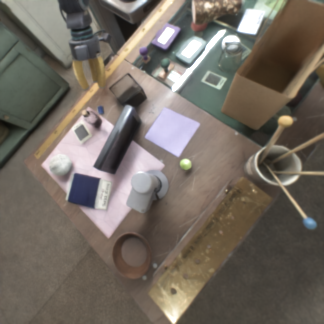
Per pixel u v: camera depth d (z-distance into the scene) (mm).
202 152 606
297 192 1258
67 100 1937
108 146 554
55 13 1557
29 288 1548
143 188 431
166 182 602
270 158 532
